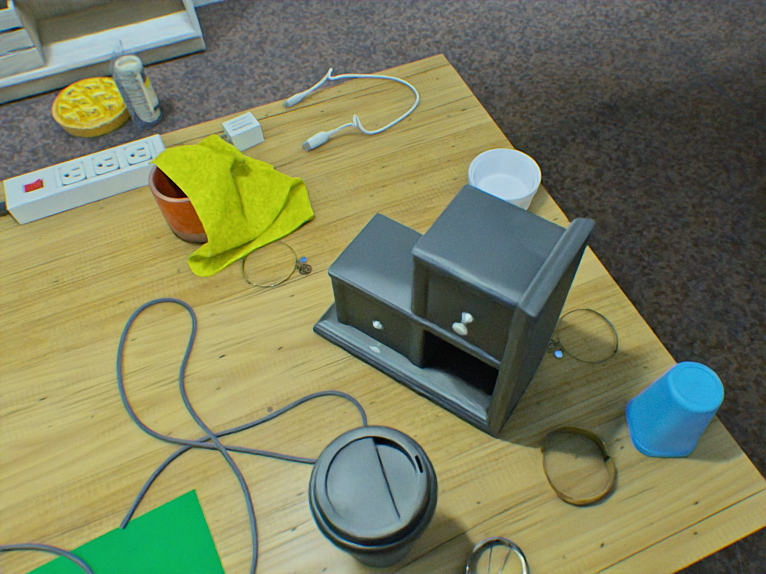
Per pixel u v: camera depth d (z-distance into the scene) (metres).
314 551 0.581
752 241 1.690
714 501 0.599
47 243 0.786
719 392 0.554
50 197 0.789
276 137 0.883
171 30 2.092
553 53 2.144
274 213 0.786
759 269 1.640
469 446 0.633
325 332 0.694
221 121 0.903
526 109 1.993
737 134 1.914
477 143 0.869
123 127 1.982
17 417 0.659
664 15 2.250
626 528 0.587
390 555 0.502
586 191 1.799
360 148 0.868
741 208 1.754
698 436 0.591
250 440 0.641
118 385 0.673
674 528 0.586
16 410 0.664
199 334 0.710
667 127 1.936
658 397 0.577
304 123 0.897
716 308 1.578
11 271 0.764
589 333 0.702
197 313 0.726
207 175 0.728
